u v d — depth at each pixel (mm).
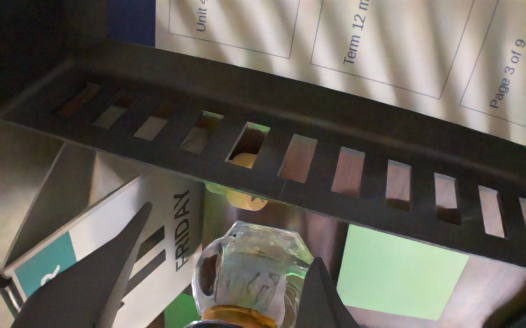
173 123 202
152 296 265
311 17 184
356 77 195
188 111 211
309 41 191
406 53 181
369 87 196
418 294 262
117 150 182
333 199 176
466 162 205
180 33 204
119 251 136
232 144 195
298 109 215
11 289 149
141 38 211
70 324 102
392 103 197
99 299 114
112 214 195
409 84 189
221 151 190
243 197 221
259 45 198
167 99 217
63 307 105
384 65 188
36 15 194
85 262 124
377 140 211
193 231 279
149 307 268
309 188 179
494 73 174
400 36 178
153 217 228
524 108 179
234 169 182
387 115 204
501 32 163
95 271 123
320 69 197
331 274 285
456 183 196
